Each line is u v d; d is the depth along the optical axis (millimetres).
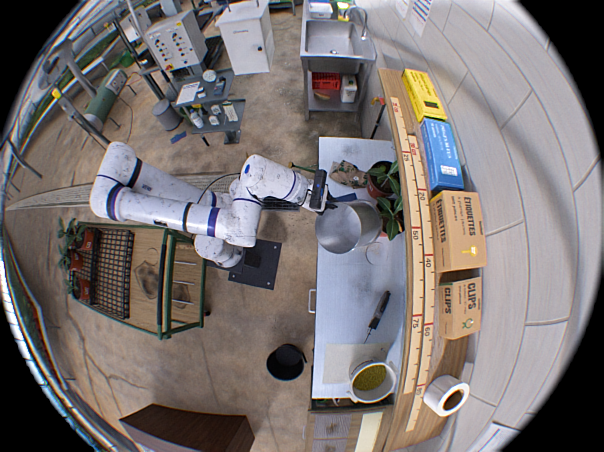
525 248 351
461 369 496
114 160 656
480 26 312
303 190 733
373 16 1365
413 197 647
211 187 2266
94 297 1168
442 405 387
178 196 921
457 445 249
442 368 508
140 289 1223
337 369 1023
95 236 1277
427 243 608
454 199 559
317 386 1000
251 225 727
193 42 1035
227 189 2250
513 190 404
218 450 942
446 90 680
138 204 656
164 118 2276
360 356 1036
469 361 483
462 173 660
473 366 451
